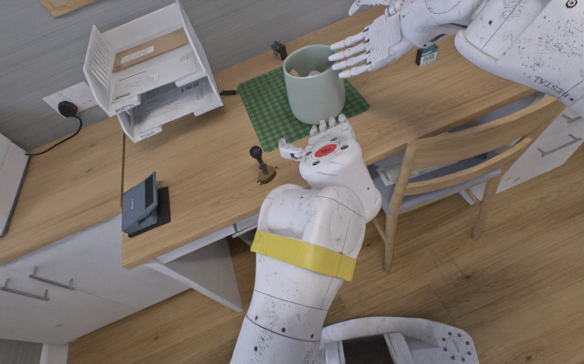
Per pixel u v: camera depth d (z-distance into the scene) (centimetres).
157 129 74.0
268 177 67.3
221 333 121.6
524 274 108.8
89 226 76.9
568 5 26.3
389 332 80.8
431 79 76.1
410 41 43.6
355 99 78.1
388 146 66.6
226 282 118.6
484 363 96.7
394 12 45.2
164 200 72.4
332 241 26.4
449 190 87.0
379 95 77.1
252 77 96.2
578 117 86.5
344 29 100.3
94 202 78.6
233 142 79.7
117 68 77.5
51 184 87.6
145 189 67.7
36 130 99.5
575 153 131.5
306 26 104.5
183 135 86.6
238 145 78.5
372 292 117.3
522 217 120.8
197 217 67.5
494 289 108.2
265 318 26.0
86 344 132.5
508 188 123.4
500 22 30.6
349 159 30.4
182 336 124.6
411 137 66.6
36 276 82.9
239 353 26.0
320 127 55.0
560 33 27.3
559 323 98.2
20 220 81.3
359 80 82.6
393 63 83.5
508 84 69.1
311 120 71.3
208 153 79.4
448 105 69.6
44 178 90.2
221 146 79.9
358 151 31.3
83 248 85.6
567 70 27.9
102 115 103.4
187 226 66.6
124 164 86.9
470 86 71.5
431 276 115.7
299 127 76.8
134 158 85.7
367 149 67.5
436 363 70.0
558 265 108.0
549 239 113.7
